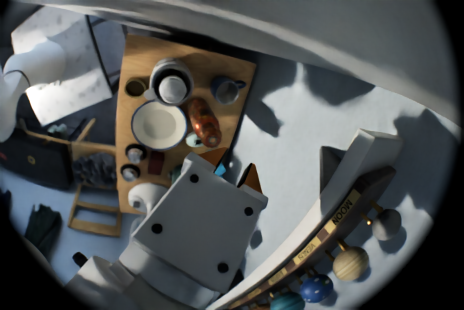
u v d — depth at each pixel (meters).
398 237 0.142
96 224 0.857
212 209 0.100
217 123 0.485
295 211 0.378
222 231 0.091
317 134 0.370
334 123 0.332
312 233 0.163
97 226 0.849
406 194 0.161
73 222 0.776
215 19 0.195
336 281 0.204
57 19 0.399
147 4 0.180
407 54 0.061
